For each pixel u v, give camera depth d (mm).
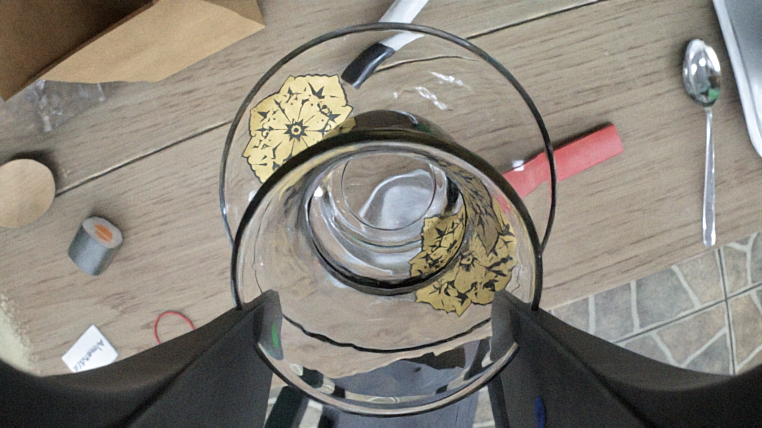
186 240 381
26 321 402
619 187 360
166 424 72
